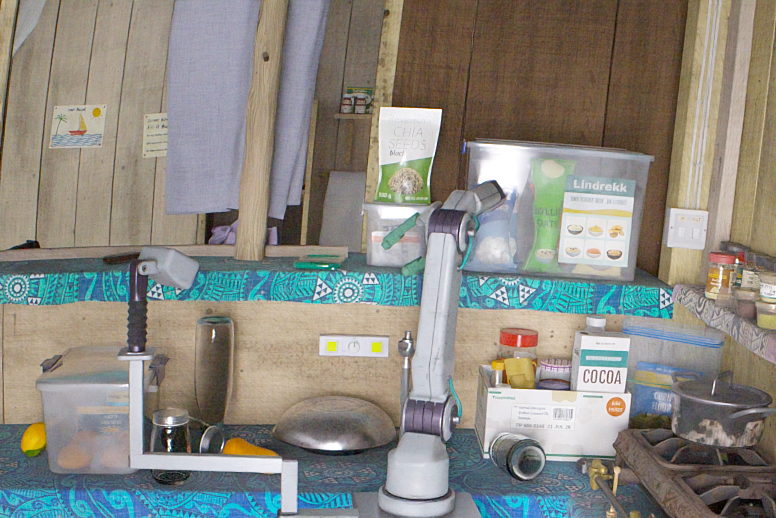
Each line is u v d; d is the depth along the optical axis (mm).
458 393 2669
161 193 5201
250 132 2454
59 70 4814
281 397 2561
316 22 2610
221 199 2682
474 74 2722
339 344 2530
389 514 1827
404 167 2551
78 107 4911
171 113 2596
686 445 2262
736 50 2471
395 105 2699
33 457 2185
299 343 2532
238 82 2605
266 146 2469
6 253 2434
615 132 2865
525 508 2287
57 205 5057
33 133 4884
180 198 2659
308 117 2750
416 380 1837
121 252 2527
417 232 2597
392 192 2565
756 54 2457
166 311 2421
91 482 2083
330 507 2182
